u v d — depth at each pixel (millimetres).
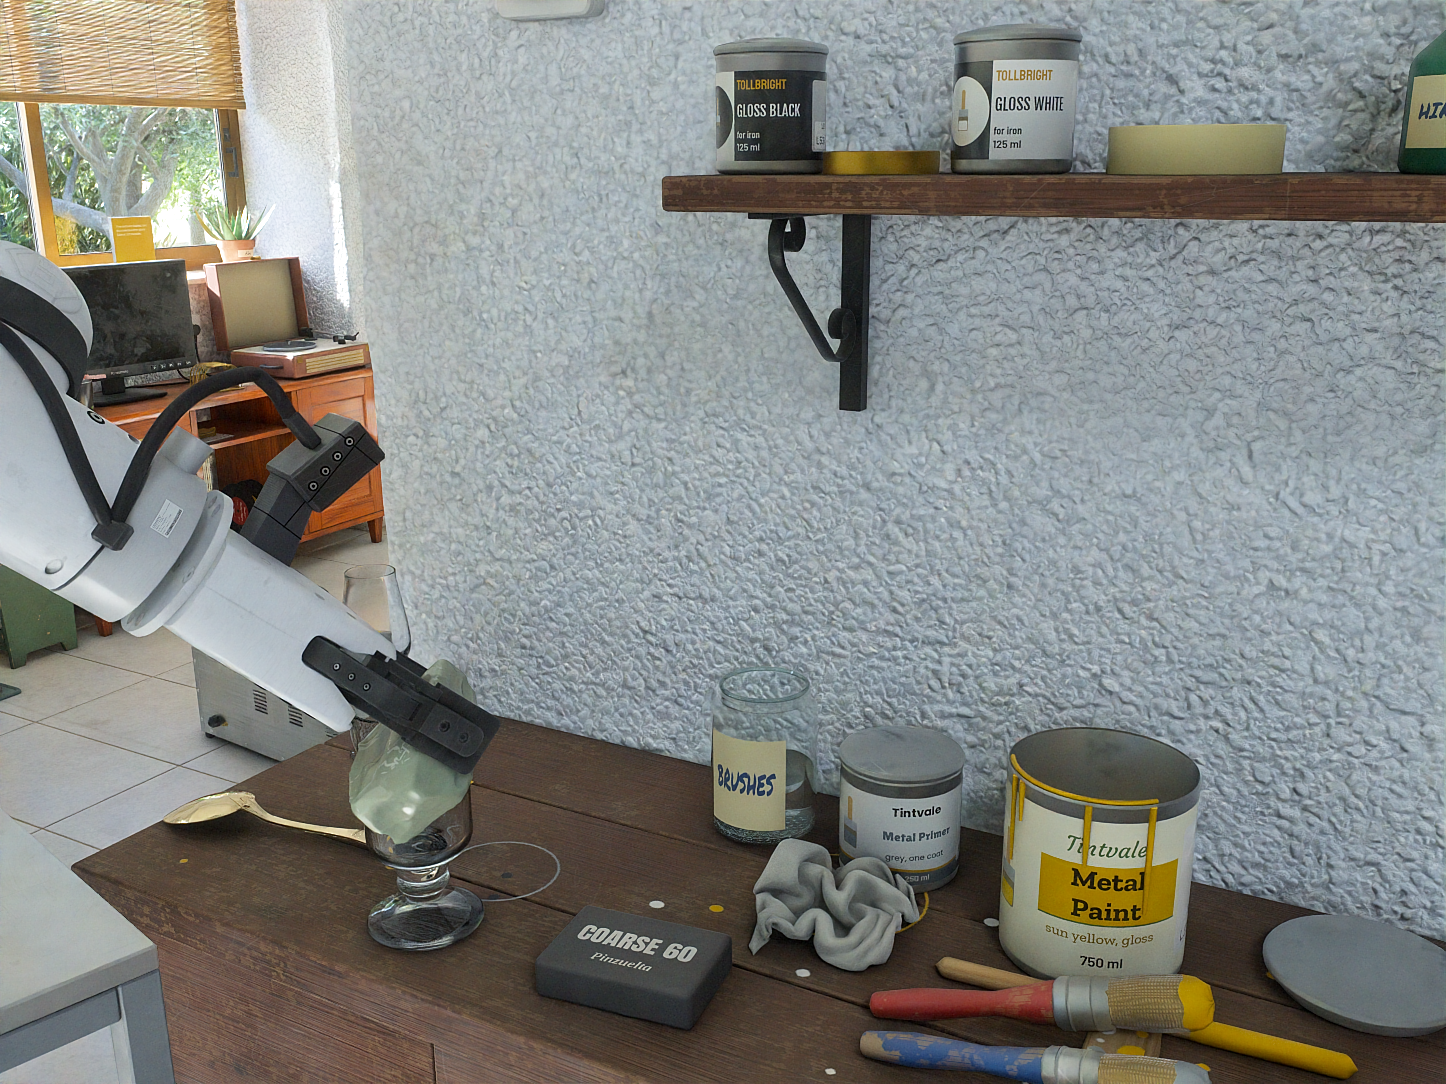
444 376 1119
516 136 1026
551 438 1080
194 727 3180
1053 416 874
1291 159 771
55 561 567
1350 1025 739
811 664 1012
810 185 754
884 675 982
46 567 569
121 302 3878
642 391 1028
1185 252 812
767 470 990
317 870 913
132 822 2725
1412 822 827
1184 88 789
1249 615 844
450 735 652
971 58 736
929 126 869
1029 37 718
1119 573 879
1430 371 762
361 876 905
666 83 954
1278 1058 708
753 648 1034
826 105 900
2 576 3488
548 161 1017
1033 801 761
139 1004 785
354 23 1077
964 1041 732
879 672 984
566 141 1005
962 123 750
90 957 774
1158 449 847
